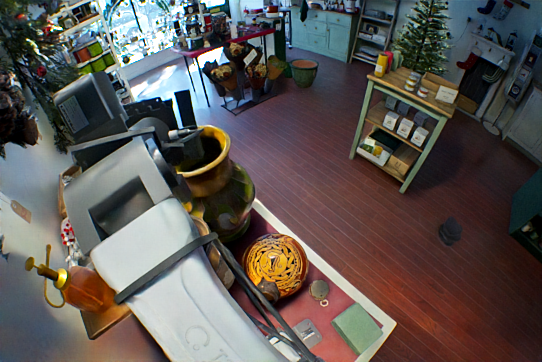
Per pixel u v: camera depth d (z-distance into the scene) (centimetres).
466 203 144.8
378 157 163.3
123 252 9.6
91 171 11.1
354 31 291.4
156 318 8.9
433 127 139.8
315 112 233.0
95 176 10.8
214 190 47.2
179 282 9.7
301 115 230.3
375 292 113.8
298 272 49.3
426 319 97.3
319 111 234.0
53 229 36.8
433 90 111.5
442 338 87.2
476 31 160.3
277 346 28.9
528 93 144.2
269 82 239.1
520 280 93.1
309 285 55.3
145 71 384.4
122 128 14.6
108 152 14.4
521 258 103.3
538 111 135.1
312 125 217.8
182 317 9.0
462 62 198.2
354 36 299.5
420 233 134.5
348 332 44.3
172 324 8.8
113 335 33.6
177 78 332.3
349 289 53.4
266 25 233.7
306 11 305.7
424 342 88.7
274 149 197.8
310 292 52.5
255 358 8.9
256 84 213.2
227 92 276.8
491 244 117.9
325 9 290.5
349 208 153.5
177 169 49.1
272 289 47.2
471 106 220.0
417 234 134.4
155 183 11.4
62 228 39.2
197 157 30.0
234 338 9.2
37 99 43.7
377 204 153.6
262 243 53.1
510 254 108.4
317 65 247.5
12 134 26.1
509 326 76.1
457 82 222.0
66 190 10.2
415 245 129.4
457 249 121.8
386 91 122.0
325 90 265.7
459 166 171.5
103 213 10.5
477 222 132.1
